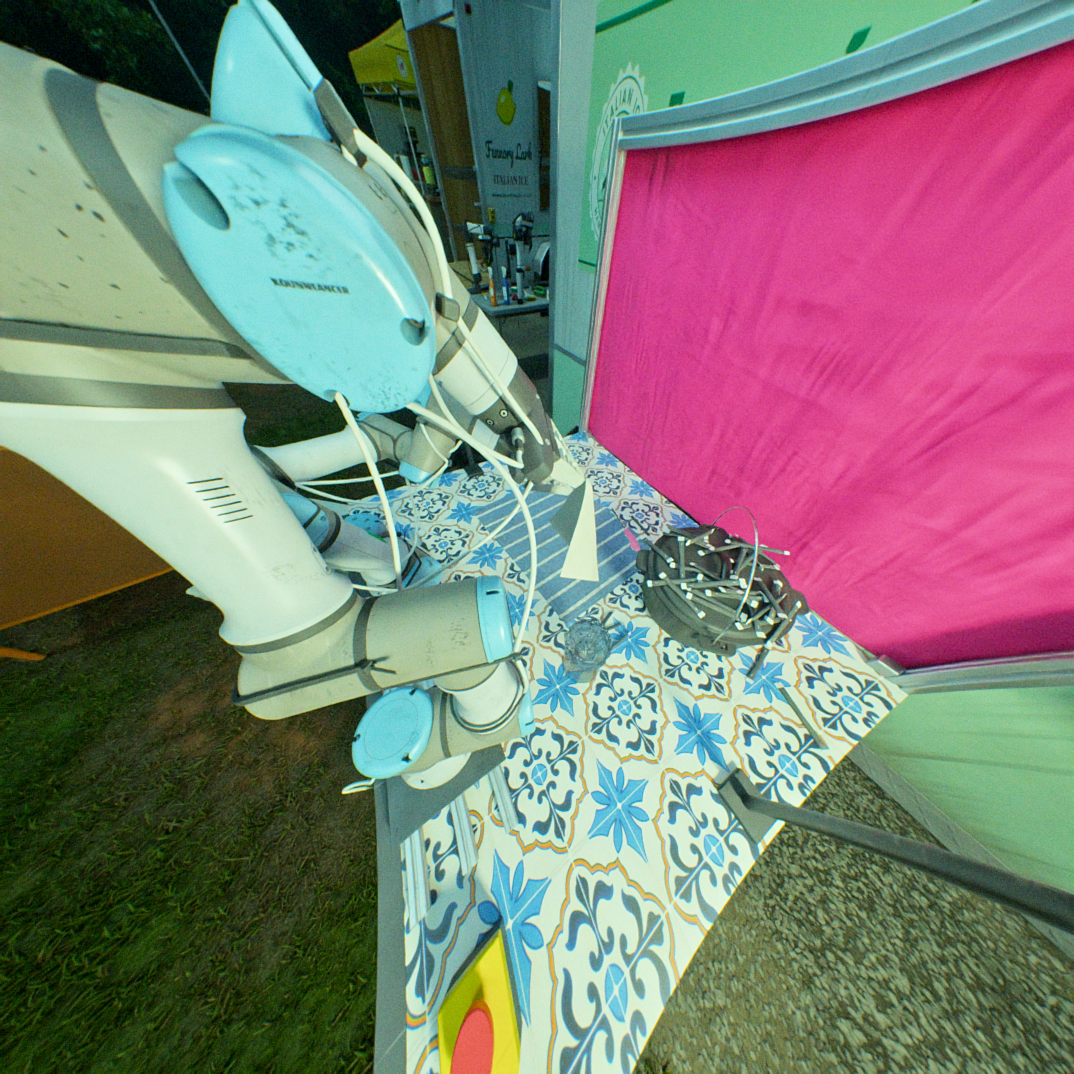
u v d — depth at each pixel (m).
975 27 0.384
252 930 1.010
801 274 0.525
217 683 1.414
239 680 0.186
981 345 0.433
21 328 0.106
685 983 0.951
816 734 0.550
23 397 0.114
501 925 0.404
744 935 1.001
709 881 0.446
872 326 0.485
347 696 0.205
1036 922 1.080
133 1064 0.940
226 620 0.176
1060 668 0.471
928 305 0.447
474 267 3.123
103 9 32.105
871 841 0.319
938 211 0.431
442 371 0.209
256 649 0.177
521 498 0.191
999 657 0.521
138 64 33.848
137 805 1.194
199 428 0.136
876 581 0.594
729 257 0.595
